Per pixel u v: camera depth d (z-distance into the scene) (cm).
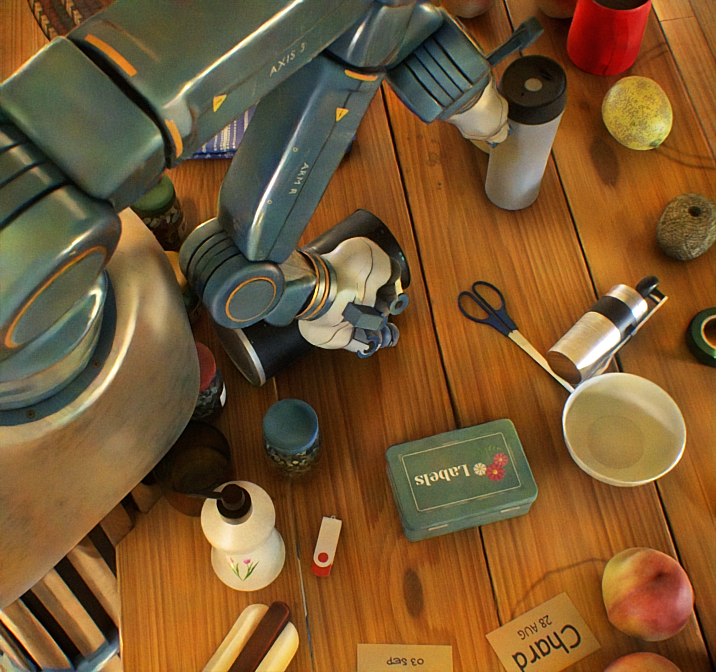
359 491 109.0
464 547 105.5
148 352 80.3
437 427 111.9
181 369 87.8
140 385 81.8
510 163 117.0
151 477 105.8
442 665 99.9
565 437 105.4
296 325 109.3
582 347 109.7
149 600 105.1
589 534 105.2
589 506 106.6
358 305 94.6
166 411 88.8
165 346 82.7
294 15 61.5
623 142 124.8
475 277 120.4
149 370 82.0
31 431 72.3
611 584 97.3
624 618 95.6
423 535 104.6
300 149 78.0
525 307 118.1
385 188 127.2
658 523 105.2
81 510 87.1
